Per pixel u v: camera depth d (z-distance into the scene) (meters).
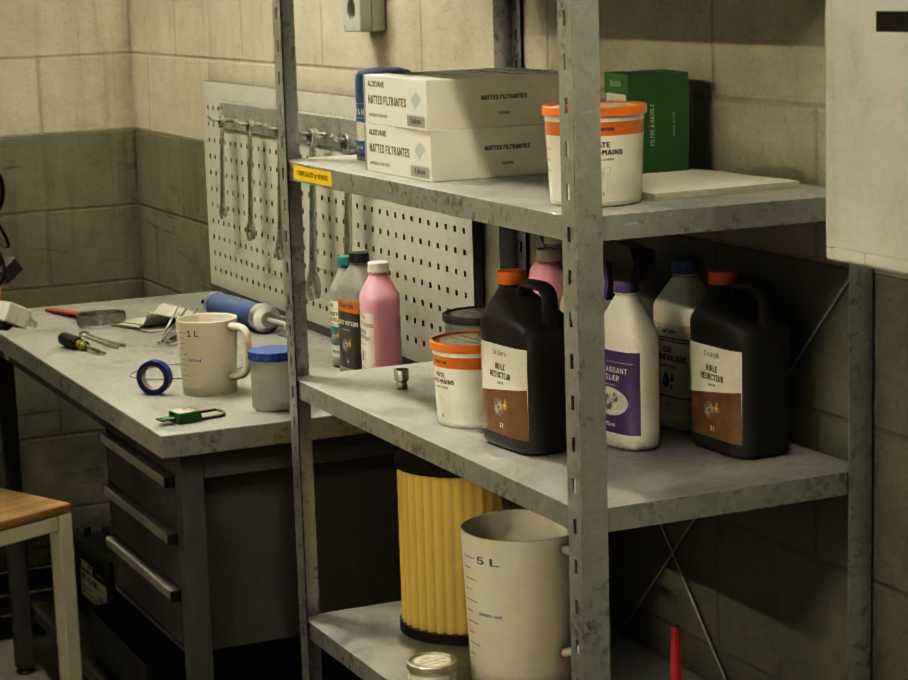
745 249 2.891
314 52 4.311
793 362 2.810
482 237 3.662
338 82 4.207
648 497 2.556
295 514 3.429
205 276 5.133
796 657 2.875
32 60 5.429
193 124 5.100
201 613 3.563
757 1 2.801
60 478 5.623
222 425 3.521
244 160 4.712
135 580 3.869
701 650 3.110
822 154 2.700
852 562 2.671
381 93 3.025
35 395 5.562
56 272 5.537
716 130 2.928
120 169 5.568
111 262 5.595
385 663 3.212
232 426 3.511
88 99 5.505
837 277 2.697
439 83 2.882
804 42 2.711
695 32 2.953
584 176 2.431
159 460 3.641
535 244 3.477
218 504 3.596
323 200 4.287
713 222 2.516
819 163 2.708
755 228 2.862
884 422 2.635
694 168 2.992
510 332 2.783
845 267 2.679
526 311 2.786
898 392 2.602
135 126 5.561
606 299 2.835
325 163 3.239
